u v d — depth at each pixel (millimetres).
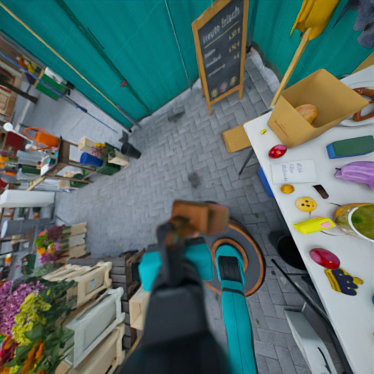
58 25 954
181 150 1587
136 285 1303
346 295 330
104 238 2052
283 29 910
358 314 316
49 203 3421
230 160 1259
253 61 1327
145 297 1123
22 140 7237
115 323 1064
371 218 324
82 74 1293
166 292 97
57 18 923
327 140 401
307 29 636
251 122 527
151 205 1676
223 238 741
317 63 735
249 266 687
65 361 843
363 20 423
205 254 142
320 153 404
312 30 567
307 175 407
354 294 319
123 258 1284
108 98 1593
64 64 1182
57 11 894
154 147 1848
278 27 937
